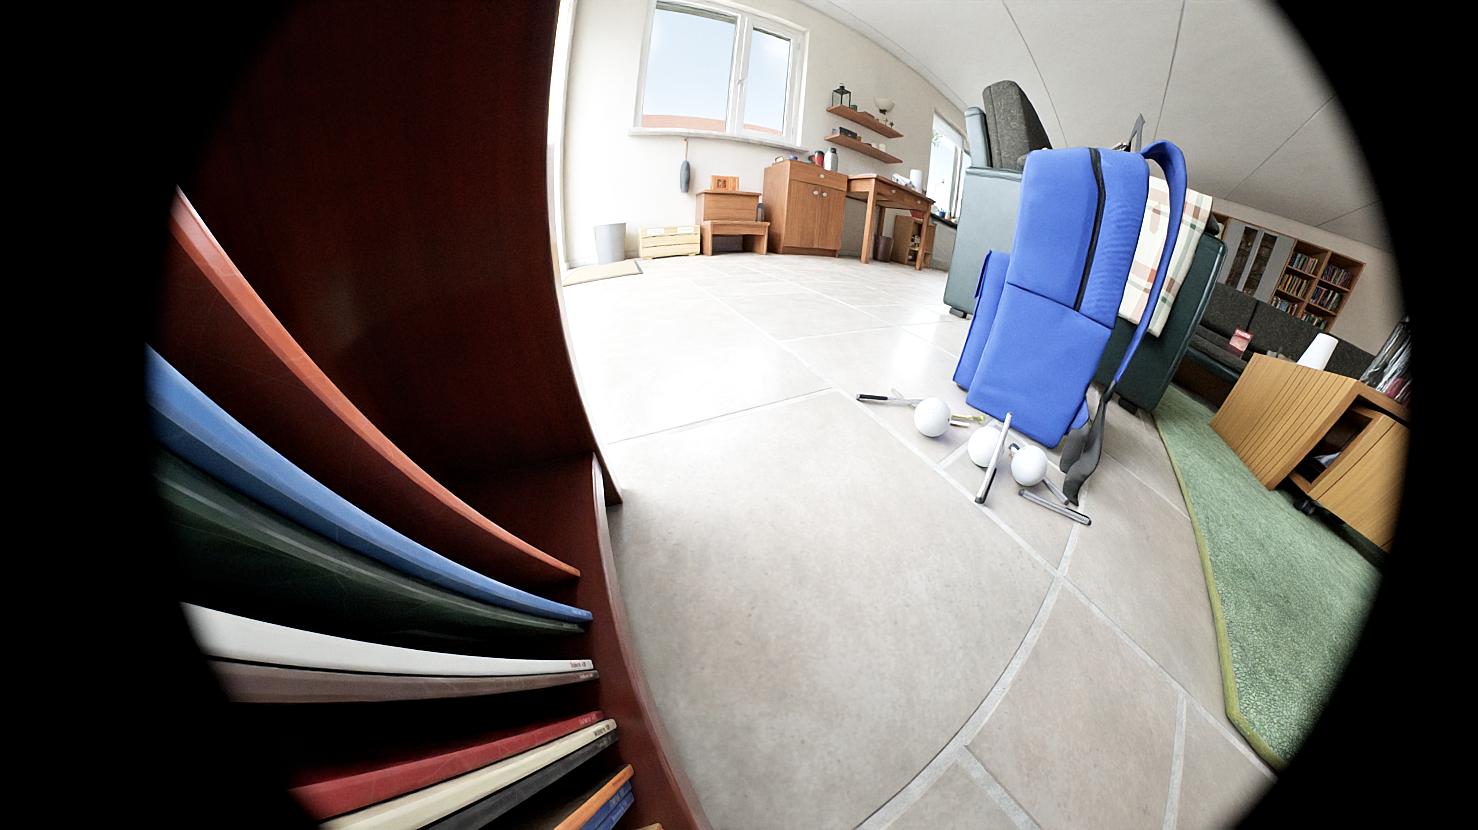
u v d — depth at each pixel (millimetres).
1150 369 317
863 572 163
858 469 248
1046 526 175
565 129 1047
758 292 810
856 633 126
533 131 62
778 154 1879
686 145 1497
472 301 83
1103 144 1292
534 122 60
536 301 104
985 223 648
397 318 58
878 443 280
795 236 1964
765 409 320
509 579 65
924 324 694
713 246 2076
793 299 762
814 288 925
